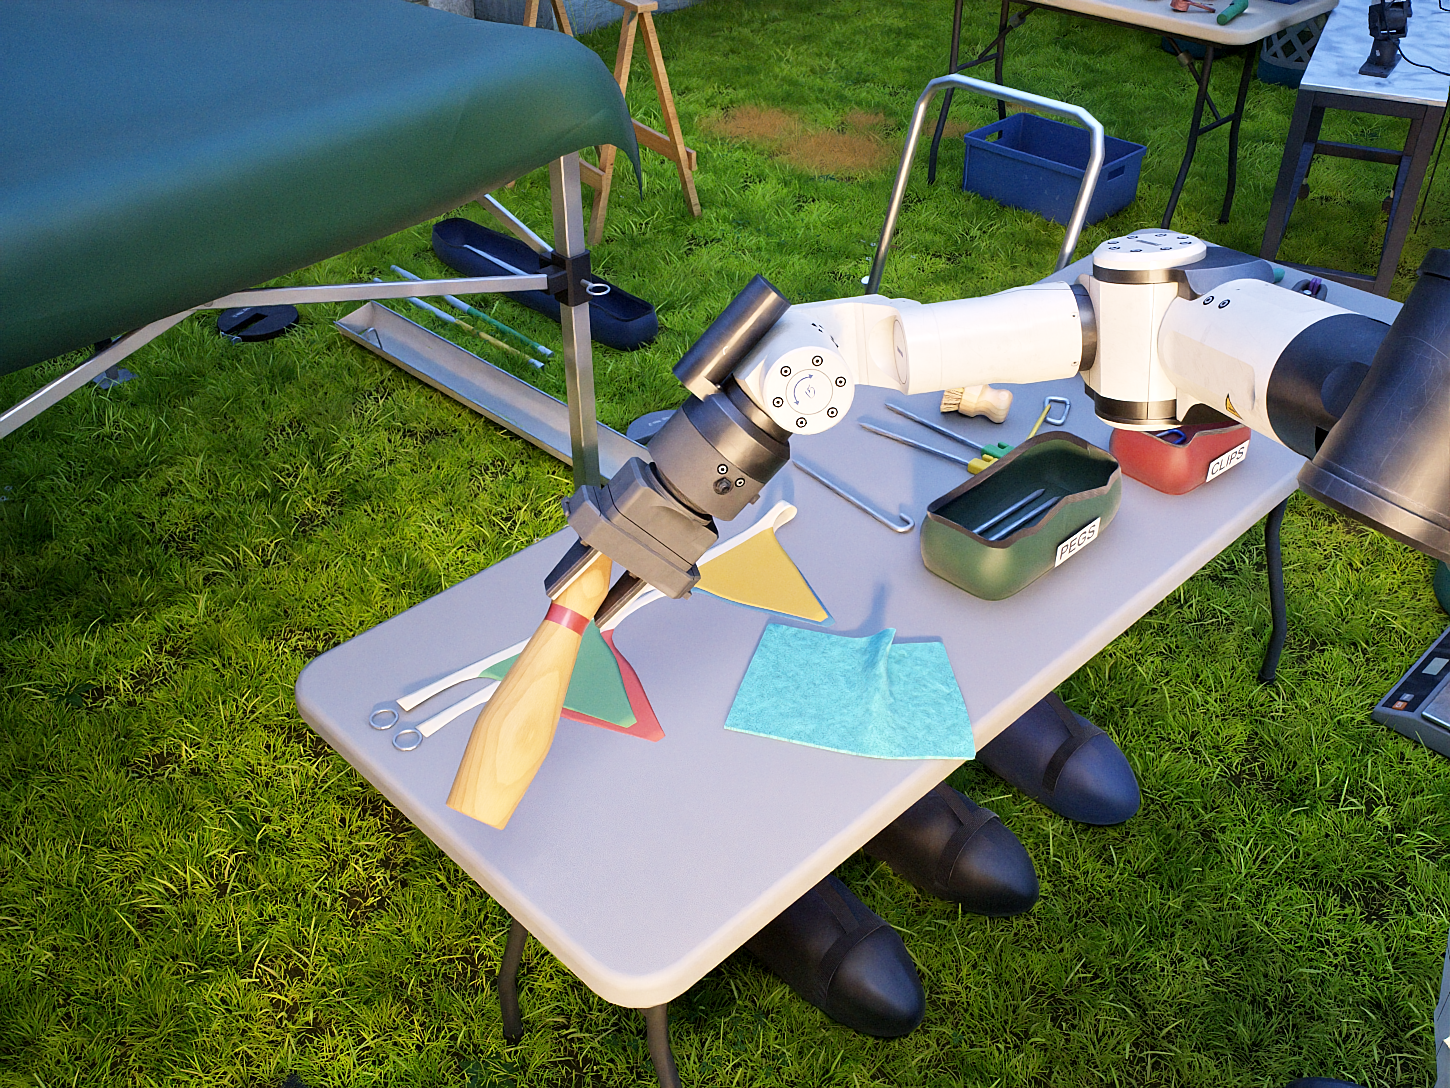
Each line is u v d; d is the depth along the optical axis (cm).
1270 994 204.9
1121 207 449.3
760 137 505.6
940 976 207.4
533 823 134.6
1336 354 77.8
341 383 353.5
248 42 174.7
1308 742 248.7
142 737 250.5
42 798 234.4
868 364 105.4
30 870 223.3
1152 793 238.5
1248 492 182.0
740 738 144.2
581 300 190.4
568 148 172.0
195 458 322.5
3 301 133.8
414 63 166.3
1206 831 231.4
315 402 346.7
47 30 169.0
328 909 215.6
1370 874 221.6
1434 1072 193.4
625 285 400.3
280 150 148.9
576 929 124.1
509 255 419.2
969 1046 198.0
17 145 149.1
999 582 160.5
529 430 338.3
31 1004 202.0
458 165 164.8
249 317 384.8
